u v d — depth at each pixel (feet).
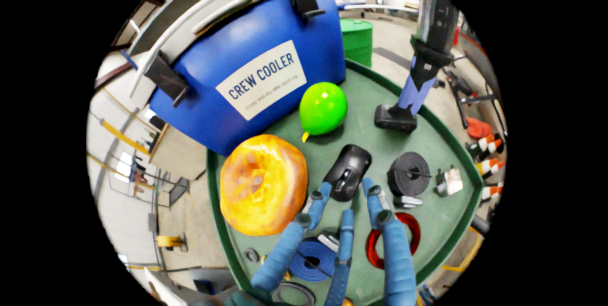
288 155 0.651
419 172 0.410
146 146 7.714
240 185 0.743
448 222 0.215
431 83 0.265
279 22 0.425
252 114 0.821
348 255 0.251
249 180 0.769
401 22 9.495
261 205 0.613
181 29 0.203
